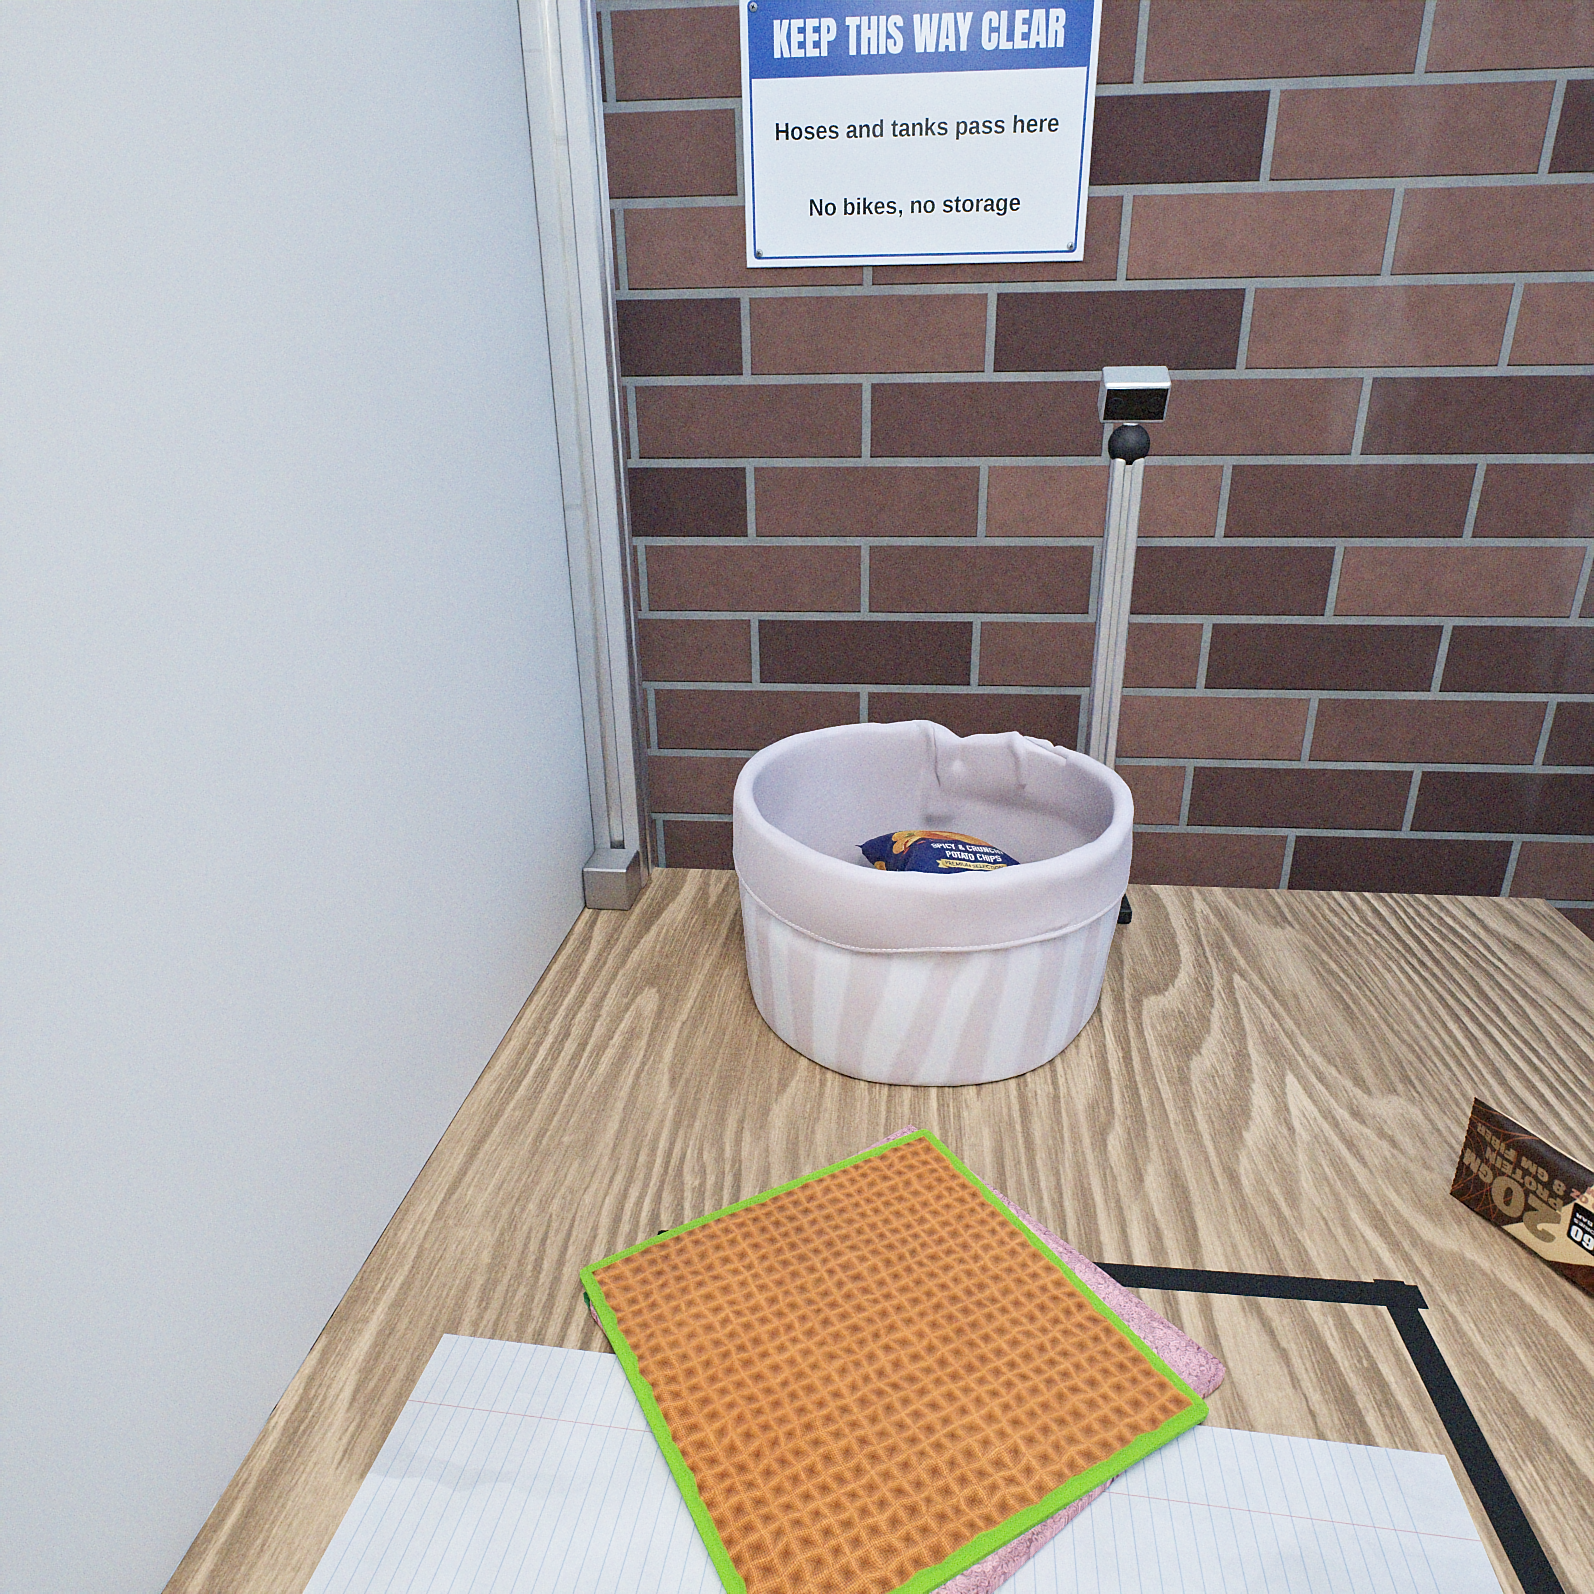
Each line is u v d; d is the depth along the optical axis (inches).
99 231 13.50
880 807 33.23
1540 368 37.92
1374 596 41.23
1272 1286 20.07
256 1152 17.29
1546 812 43.68
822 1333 18.81
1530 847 44.28
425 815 22.96
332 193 18.74
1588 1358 18.57
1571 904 45.01
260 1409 17.59
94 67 13.35
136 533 14.28
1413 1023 27.85
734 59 36.73
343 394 19.27
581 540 31.49
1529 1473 16.69
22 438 12.43
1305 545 40.78
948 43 35.92
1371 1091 25.32
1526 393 38.24
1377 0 34.54
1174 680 43.10
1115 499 29.17
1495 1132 20.87
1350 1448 17.08
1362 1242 21.04
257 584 16.92
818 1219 21.29
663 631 44.28
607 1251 21.07
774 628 43.81
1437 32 34.70
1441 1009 28.42
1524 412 38.47
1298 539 40.73
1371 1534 15.84
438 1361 18.78
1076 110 36.28
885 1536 15.55
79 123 13.14
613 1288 19.78
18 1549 12.80
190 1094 15.66
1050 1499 16.02
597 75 28.22
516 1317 19.65
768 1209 21.56
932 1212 21.43
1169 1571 15.40
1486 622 41.20
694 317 39.82
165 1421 15.31
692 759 46.22
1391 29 34.78
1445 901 33.96
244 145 16.30
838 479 41.45
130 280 14.05
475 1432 17.53
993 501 41.23
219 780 16.12
